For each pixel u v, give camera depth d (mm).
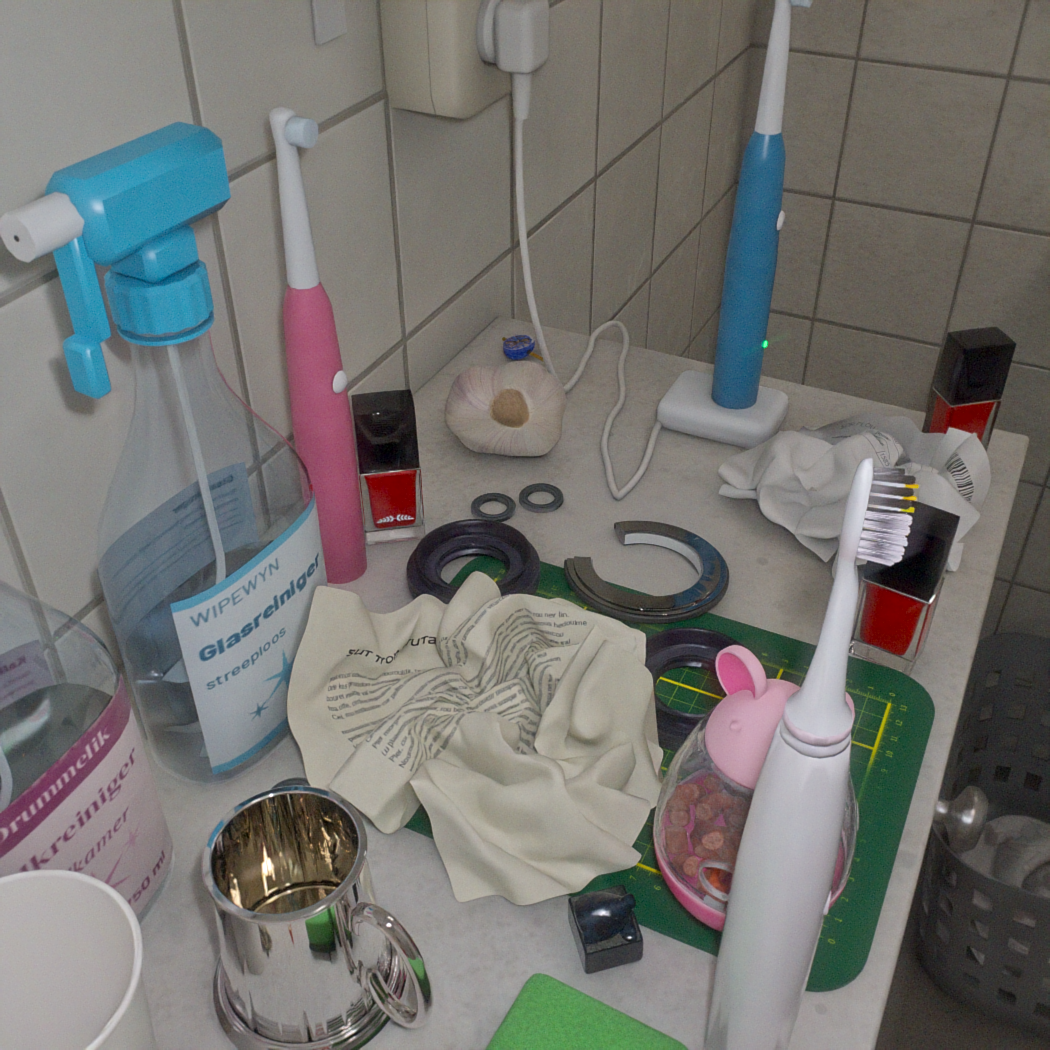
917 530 494
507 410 651
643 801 458
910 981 1345
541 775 442
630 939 411
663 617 555
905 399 1376
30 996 361
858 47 1182
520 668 534
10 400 443
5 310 430
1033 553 1415
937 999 1327
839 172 1261
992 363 629
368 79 602
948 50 1147
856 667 539
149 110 468
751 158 601
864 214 1275
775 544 617
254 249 554
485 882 444
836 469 595
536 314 692
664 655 533
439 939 430
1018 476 668
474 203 748
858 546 255
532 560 586
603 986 415
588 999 376
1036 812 1527
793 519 623
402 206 668
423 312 725
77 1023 375
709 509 642
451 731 470
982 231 1229
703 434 692
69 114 432
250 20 509
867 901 440
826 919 433
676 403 694
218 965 415
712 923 403
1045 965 1203
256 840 400
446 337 763
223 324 548
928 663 545
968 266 1256
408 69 607
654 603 560
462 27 589
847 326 1357
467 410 652
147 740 508
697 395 700
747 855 319
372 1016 397
